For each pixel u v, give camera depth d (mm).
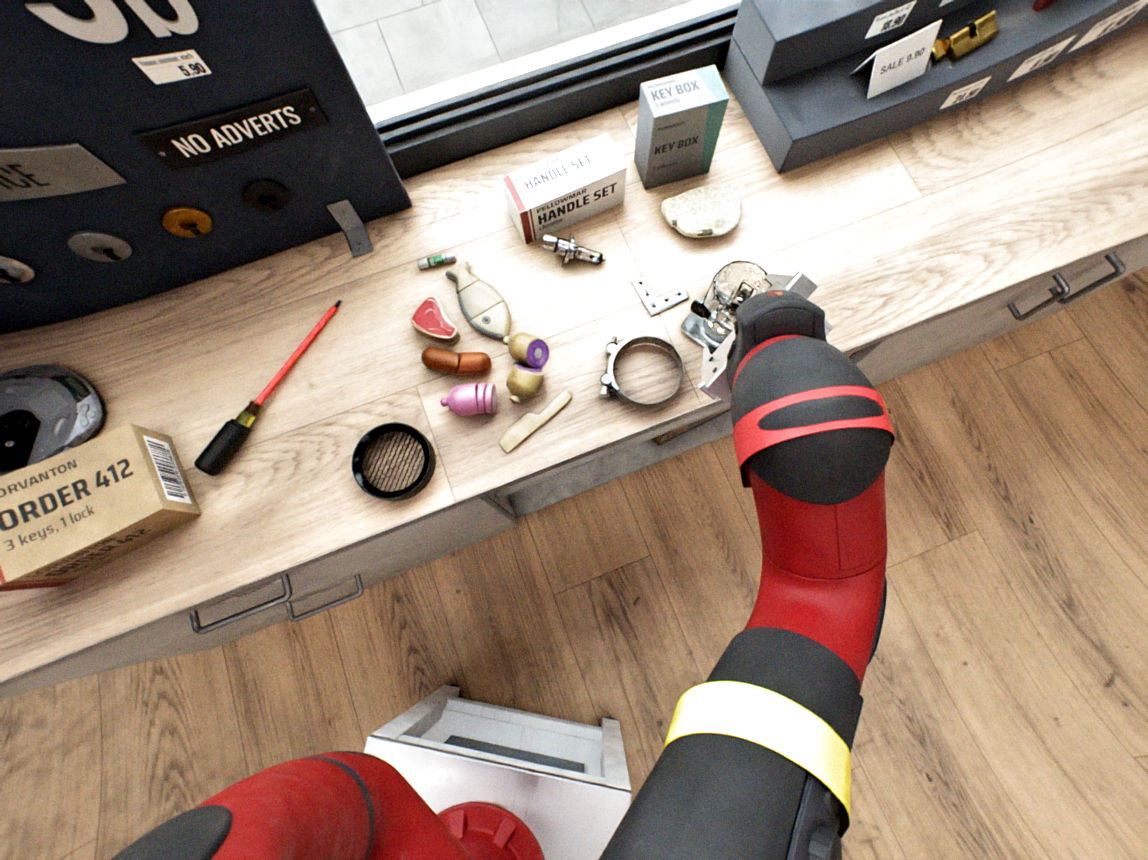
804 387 360
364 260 849
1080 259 832
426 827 527
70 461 707
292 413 792
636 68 861
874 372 1179
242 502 762
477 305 813
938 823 1225
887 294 824
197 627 796
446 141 848
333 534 750
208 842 226
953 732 1266
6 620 731
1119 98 893
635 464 1322
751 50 823
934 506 1388
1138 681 1294
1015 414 1442
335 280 842
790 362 385
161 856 221
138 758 1279
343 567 951
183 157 655
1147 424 1432
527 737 1138
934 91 828
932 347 1165
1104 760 1258
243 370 808
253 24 565
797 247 845
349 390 799
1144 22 918
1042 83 906
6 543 684
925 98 835
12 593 739
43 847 1254
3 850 1257
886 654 1307
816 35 782
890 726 1270
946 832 1222
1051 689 1287
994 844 1220
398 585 1359
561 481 1314
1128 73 901
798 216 858
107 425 791
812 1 780
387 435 782
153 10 539
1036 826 1229
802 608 397
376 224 864
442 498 759
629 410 786
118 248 732
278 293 837
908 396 1458
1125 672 1297
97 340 822
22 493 698
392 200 837
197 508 757
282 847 258
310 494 763
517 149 894
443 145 853
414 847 505
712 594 1344
